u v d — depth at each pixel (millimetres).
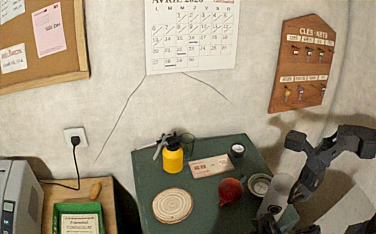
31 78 592
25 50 539
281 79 830
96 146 807
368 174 733
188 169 743
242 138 876
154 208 600
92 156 826
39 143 733
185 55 706
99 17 582
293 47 764
